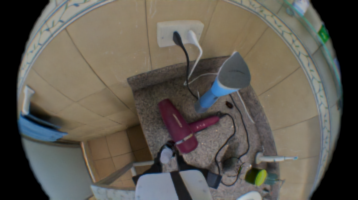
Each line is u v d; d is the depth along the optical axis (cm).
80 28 10.8
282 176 24.0
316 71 8.6
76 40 12.4
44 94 12.7
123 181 85.4
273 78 30.2
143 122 38.9
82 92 28.3
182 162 16.3
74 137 62.3
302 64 14.5
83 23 10.4
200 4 18.8
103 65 24.9
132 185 85.6
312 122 12.6
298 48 13.7
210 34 31.4
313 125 11.9
